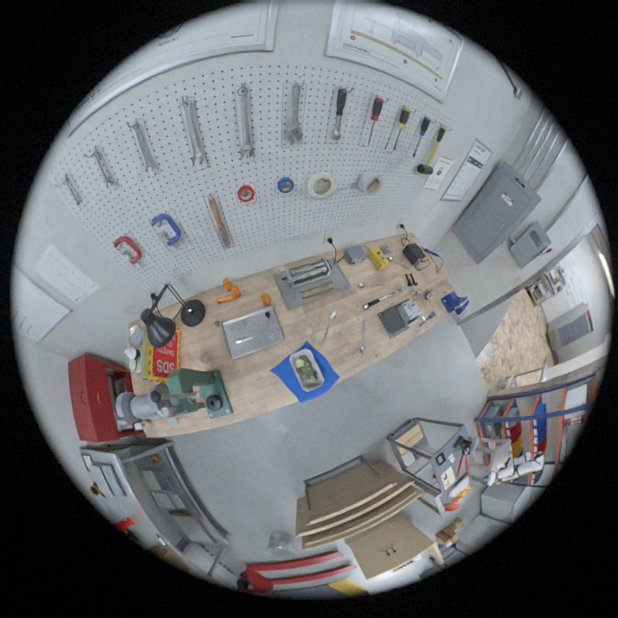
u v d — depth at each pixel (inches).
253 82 9.17
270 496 40.71
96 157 5.26
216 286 39.68
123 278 22.22
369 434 56.39
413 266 48.52
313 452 52.06
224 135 13.84
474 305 68.31
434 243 76.72
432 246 79.32
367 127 18.58
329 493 35.25
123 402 18.25
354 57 7.94
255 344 34.77
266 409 29.52
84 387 20.02
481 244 52.32
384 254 48.87
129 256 18.82
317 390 32.04
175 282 31.53
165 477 29.97
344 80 11.11
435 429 56.66
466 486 21.83
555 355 77.32
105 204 10.71
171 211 18.61
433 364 70.97
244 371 32.25
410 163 27.14
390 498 27.81
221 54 4.58
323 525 21.51
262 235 31.70
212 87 7.85
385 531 26.85
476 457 45.77
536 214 25.38
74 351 22.42
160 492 25.12
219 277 37.53
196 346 32.95
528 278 36.90
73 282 13.31
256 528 30.15
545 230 22.87
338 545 26.44
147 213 16.40
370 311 40.63
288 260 43.78
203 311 35.88
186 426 25.06
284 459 49.72
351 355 35.81
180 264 27.48
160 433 22.66
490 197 39.92
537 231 25.86
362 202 34.03
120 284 22.61
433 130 19.71
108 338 30.79
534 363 72.72
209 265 32.92
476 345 76.99
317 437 55.03
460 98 11.92
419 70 8.61
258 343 34.93
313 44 6.06
